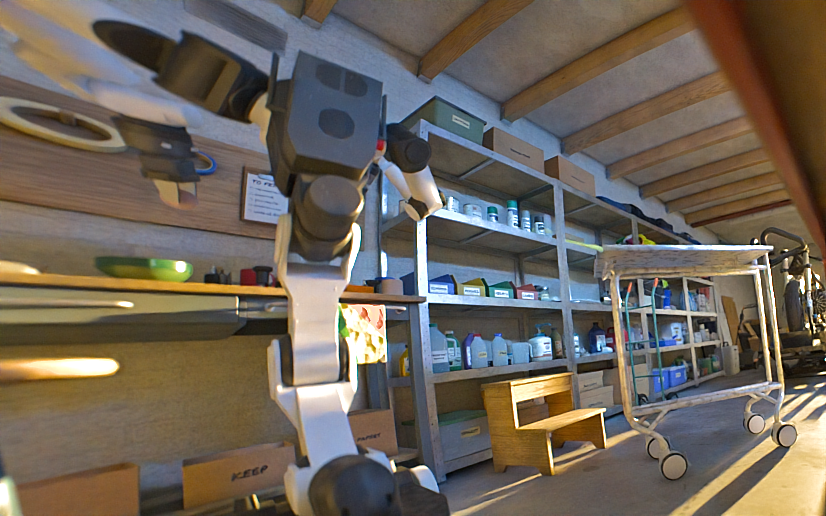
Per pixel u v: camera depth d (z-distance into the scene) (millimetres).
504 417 1510
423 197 1100
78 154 787
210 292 717
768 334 7778
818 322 3518
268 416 1095
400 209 1575
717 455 1500
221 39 1007
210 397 939
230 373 998
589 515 1038
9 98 739
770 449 1495
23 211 743
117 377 793
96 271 788
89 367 442
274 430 1107
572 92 2402
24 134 752
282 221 628
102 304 577
